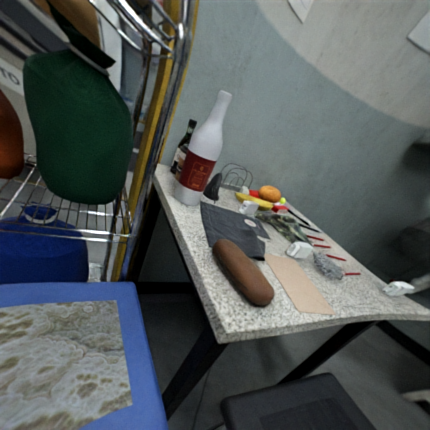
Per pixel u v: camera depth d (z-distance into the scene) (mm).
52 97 504
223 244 435
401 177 1389
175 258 1185
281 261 559
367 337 1765
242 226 641
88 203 651
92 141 545
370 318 537
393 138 1164
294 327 393
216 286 386
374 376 1452
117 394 442
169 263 1194
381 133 1116
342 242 1657
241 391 1023
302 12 726
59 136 528
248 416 503
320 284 541
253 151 943
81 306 565
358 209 1462
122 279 696
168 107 443
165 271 1222
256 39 708
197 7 629
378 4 809
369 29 832
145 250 976
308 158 1060
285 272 516
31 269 678
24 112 1536
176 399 529
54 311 526
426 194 1589
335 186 1247
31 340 464
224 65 712
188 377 464
